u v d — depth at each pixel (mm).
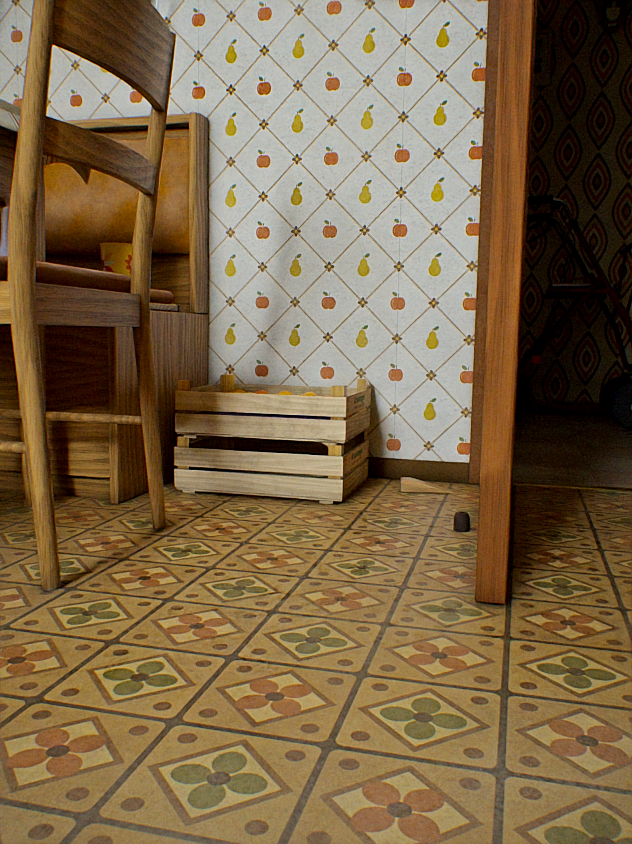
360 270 1917
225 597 1064
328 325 1953
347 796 613
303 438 1667
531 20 946
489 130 1794
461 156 1826
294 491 1671
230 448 1998
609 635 953
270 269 1975
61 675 817
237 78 1941
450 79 1813
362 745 689
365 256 1910
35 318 1047
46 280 1140
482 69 1792
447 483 1903
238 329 2015
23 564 1196
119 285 1351
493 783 634
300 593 1086
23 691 780
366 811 594
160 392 1774
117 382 1582
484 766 659
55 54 2058
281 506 1622
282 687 798
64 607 1015
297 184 1933
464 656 883
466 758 671
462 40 1796
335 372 1962
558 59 3456
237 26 1926
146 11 1164
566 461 2268
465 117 1814
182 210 1952
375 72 1854
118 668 836
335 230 1921
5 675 815
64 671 827
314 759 665
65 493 1695
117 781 628
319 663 858
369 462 1961
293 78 1905
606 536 1425
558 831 574
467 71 1801
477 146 1814
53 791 613
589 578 1176
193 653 878
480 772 650
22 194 1014
